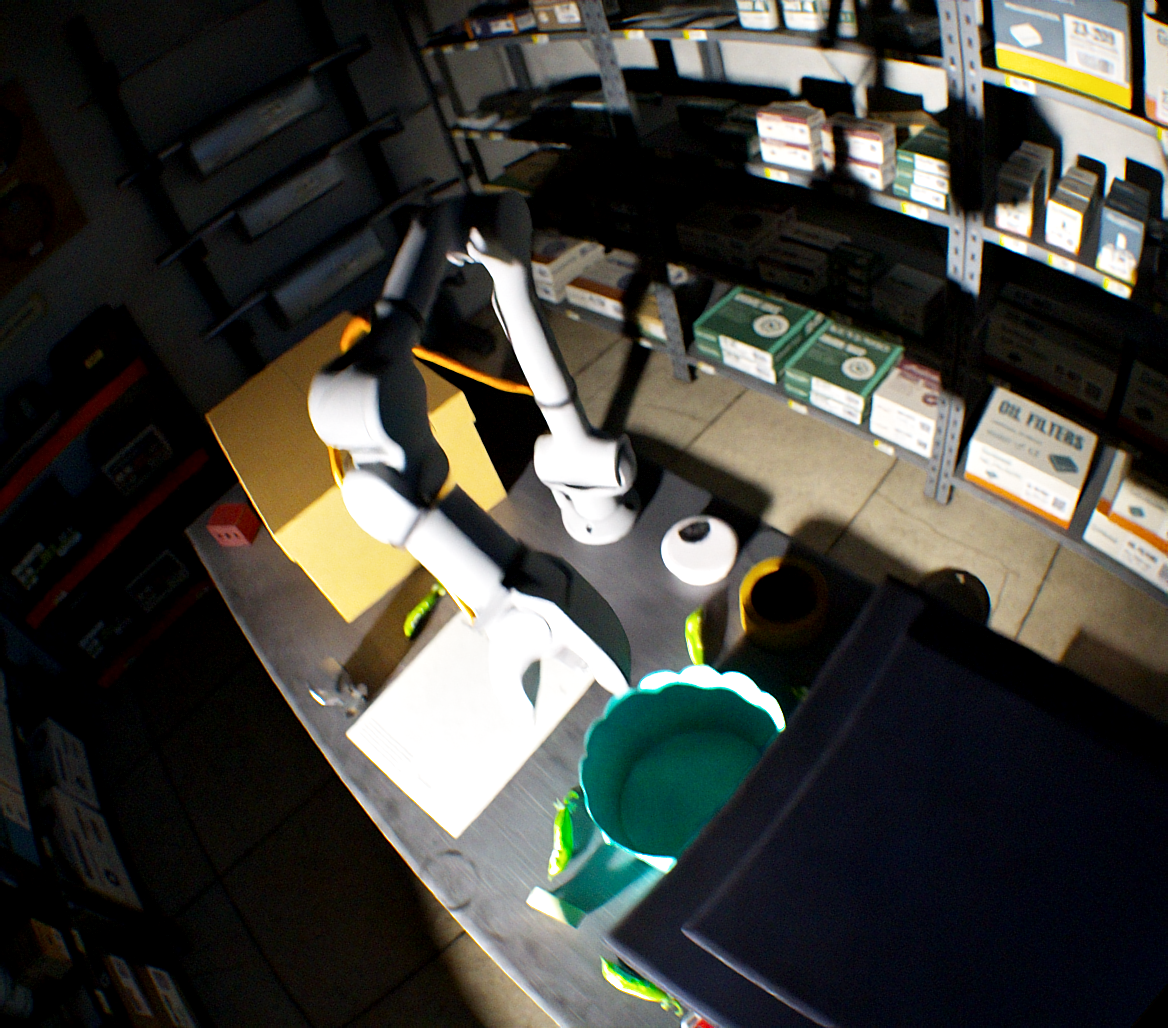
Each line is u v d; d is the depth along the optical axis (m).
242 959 1.449
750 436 2.227
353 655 0.917
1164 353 1.062
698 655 0.778
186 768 1.921
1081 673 1.376
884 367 1.945
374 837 1.649
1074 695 0.395
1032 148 1.158
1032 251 1.131
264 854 1.669
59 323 1.902
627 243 2.208
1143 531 1.283
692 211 2.047
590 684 0.801
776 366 2.134
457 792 0.748
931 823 0.379
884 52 1.079
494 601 0.540
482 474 0.988
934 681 0.444
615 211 2.193
